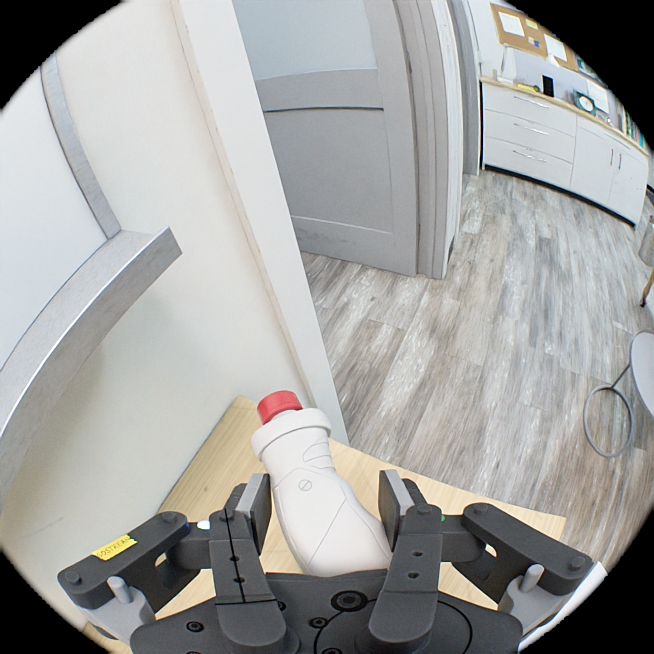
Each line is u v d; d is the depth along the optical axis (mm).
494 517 80
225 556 66
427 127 1008
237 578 58
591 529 664
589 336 1185
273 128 1316
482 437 1058
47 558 161
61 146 125
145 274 153
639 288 1256
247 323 374
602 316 1228
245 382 403
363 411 1224
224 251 308
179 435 322
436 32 662
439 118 961
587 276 1408
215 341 335
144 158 197
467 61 1464
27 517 151
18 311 136
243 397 389
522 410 1078
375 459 315
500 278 1512
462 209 1935
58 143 122
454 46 840
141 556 64
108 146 166
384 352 1372
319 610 52
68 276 166
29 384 105
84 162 143
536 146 1797
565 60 1076
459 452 1046
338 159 1307
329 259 1803
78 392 204
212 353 336
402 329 1428
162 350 276
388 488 115
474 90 1647
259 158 286
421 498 111
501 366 1217
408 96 915
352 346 1419
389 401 1230
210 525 88
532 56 1319
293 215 1711
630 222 1615
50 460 182
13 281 128
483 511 84
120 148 175
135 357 250
